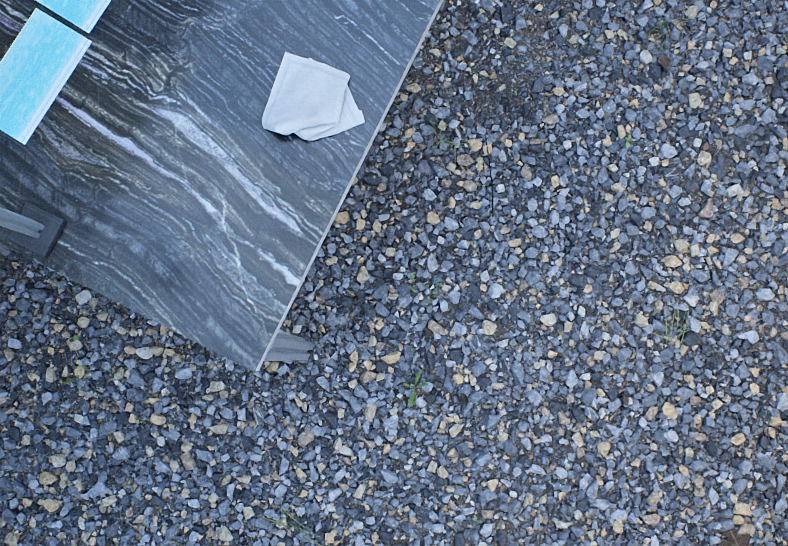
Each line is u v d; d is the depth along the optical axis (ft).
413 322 6.305
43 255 3.694
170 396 6.253
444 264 6.332
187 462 6.175
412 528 6.148
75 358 6.274
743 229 6.376
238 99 3.806
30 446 6.196
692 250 6.334
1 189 3.762
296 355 5.328
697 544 6.151
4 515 6.127
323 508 6.164
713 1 6.532
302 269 3.732
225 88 3.811
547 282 6.330
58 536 6.118
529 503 6.160
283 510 6.161
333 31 3.839
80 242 3.740
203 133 3.790
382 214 6.393
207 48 3.829
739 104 6.469
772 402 6.244
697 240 6.366
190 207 3.757
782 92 6.484
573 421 6.228
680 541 6.146
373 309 6.293
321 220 3.753
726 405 6.258
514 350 6.291
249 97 3.808
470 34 6.490
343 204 6.378
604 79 6.485
